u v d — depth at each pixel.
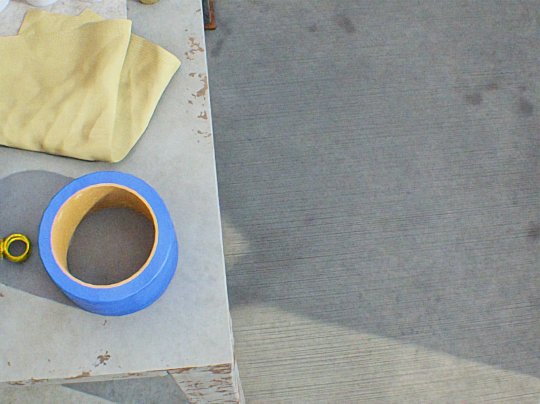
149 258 0.658
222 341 0.687
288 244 1.546
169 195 0.725
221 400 0.910
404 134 1.613
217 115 1.623
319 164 1.593
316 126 1.617
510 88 1.645
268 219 1.561
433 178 1.586
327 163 1.594
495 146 1.606
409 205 1.570
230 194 1.575
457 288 1.522
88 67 0.745
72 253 0.709
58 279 0.652
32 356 0.682
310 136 1.611
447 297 1.517
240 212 1.564
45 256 0.658
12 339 0.686
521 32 1.684
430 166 1.593
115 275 0.703
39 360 0.681
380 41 1.674
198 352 0.684
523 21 1.692
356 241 1.548
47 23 0.773
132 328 0.690
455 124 1.620
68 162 0.734
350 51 1.666
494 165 1.595
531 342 1.491
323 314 1.507
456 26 1.686
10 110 0.734
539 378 1.471
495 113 1.628
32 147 0.726
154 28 0.774
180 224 0.717
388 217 1.562
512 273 1.530
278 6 1.697
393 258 1.539
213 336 0.688
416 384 1.469
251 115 1.623
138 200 0.684
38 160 0.734
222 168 1.590
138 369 0.679
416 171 1.590
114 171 0.680
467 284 1.524
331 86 1.643
